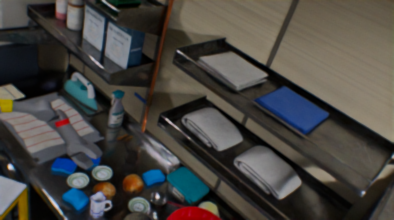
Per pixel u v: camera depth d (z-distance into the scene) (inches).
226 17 56.50
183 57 51.54
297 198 50.74
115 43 66.29
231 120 61.72
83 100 83.55
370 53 43.80
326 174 52.73
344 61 46.19
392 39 41.75
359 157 42.12
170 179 66.87
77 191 62.22
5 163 77.16
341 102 48.04
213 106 63.60
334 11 45.20
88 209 61.07
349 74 46.25
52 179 64.21
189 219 60.70
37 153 67.82
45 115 55.24
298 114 45.56
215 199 69.52
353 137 45.62
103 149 73.84
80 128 76.68
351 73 46.04
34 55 90.14
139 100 78.26
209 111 59.14
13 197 61.34
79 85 84.77
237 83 47.50
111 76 62.18
